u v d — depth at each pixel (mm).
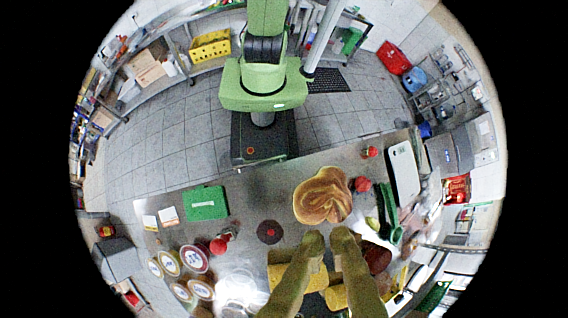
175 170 959
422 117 1775
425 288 128
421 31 790
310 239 104
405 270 410
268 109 570
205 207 255
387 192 320
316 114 1281
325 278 203
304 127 1231
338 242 92
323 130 1257
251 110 561
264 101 505
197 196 256
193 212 247
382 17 956
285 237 285
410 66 1582
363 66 1648
